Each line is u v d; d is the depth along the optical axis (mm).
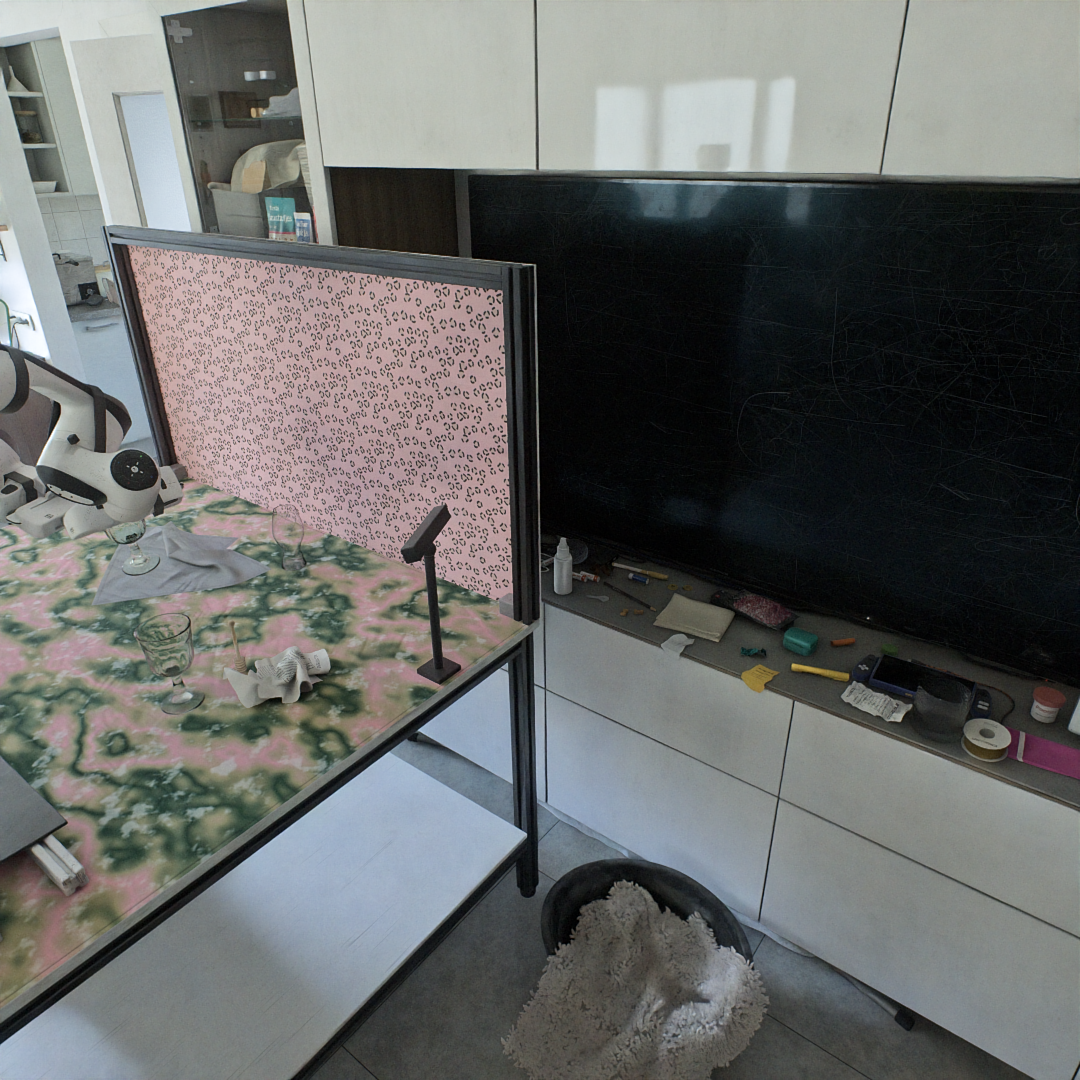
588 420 1912
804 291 1489
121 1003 1534
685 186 1555
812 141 1138
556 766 2041
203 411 2186
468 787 2348
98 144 2753
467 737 2243
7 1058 1444
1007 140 1001
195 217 2130
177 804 1207
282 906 1723
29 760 1298
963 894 1441
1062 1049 1432
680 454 1788
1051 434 1327
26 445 4117
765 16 1116
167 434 2339
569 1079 1587
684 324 1665
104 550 1961
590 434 1924
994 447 1388
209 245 1833
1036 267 1256
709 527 1811
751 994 1583
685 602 1780
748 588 1859
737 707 1604
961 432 1412
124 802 1212
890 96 1060
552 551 2045
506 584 1686
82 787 1242
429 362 1581
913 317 1391
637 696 1767
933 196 1306
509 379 1418
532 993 1743
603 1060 1581
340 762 1285
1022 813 1315
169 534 2003
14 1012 942
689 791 1776
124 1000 1539
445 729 2298
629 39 1245
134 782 1250
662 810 1854
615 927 1802
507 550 1645
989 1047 1530
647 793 1865
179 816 1186
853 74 1076
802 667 1566
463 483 1651
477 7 1387
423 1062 1652
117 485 1261
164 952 1629
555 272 1814
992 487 1413
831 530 1631
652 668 1708
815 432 1576
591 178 1672
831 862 1602
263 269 1794
